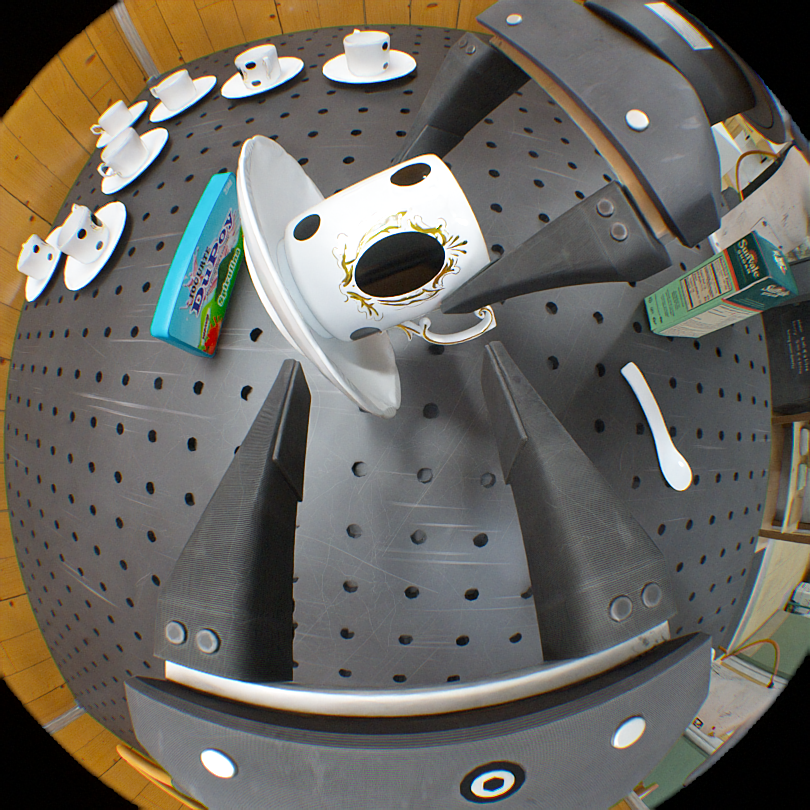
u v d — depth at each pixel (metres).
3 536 0.222
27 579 0.243
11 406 0.278
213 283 0.255
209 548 0.051
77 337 0.288
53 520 0.261
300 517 0.269
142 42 0.209
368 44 0.258
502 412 0.080
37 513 0.261
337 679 0.250
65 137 0.224
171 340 0.219
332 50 0.345
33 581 0.244
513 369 0.081
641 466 0.272
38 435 0.274
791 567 0.984
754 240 0.118
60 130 0.196
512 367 0.082
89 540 0.261
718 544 0.259
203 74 0.350
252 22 0.301
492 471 0.273
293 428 0.080
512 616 0.258
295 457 0.080
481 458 0.274
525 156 0.310
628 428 0.276
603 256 0.065
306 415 0.093
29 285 0.285
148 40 0.215
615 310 0.289
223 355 0.284
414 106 0.320
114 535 0.263
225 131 0.319
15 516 0.257
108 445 0.274
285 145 0.312
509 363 0.083
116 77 0.242
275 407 0.077
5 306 0.248
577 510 0.053
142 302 0.291
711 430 0.275
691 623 0.247
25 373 0.284
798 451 0.821
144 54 0.255
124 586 0.256
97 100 0.242
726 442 0.274
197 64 0.360
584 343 0.285
